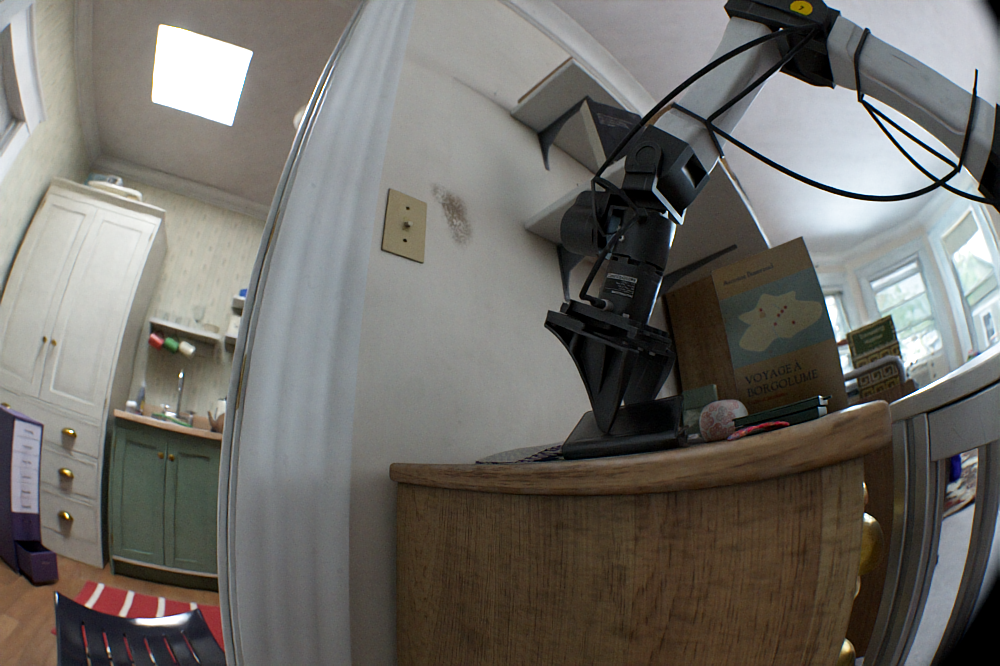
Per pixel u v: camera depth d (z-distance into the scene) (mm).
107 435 1351
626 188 336
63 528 939
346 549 344
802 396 299
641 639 141
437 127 706
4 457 656
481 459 488
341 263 470
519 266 701
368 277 505
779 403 319
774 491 122
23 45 590
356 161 536
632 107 1800
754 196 2460
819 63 204
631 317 329
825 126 1622
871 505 386
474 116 799
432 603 294
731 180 565
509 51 1091
